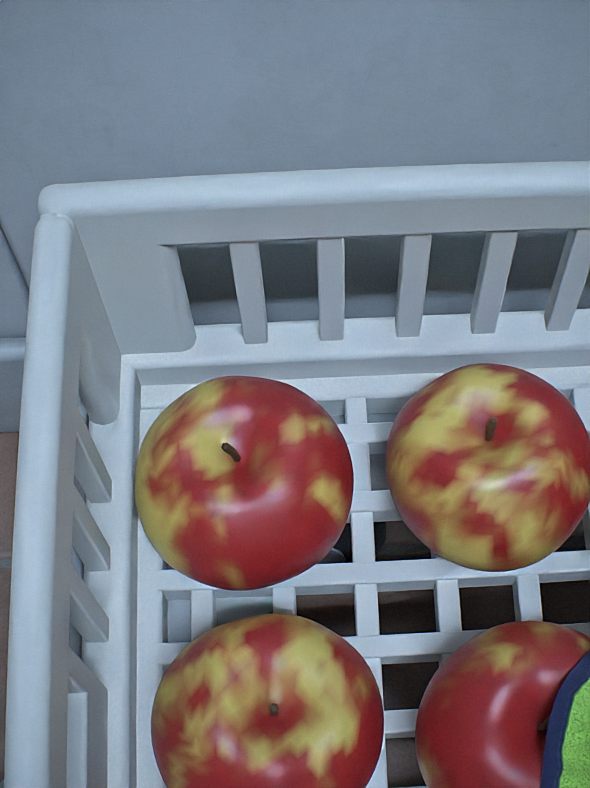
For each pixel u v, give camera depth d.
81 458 0.387
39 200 0.365
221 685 0.349
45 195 0.365
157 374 0.453
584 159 0.452
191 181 0.364
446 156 0.448
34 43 0.383
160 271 0.397
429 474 0.384
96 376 0.404
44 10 0.370
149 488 0.389
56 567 0.320
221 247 0.501
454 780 0.346
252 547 0.380
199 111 0.420
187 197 0.363
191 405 0.393
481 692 0.348
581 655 0.351
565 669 0.347
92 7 0.370
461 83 0.410
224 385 0.396
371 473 0.462
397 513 0.440
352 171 0.364
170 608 0.440
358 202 0.365
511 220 0.375
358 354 0.446
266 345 0.448
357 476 0.443
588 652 0.348
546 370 0.458
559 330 0.447
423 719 0.363
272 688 0.356
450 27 0.384
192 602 0.425
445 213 0.371
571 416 0.391
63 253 0.356
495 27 0.384
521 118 0.428
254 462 0.387
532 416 0.384
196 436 0.387
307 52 0.394
